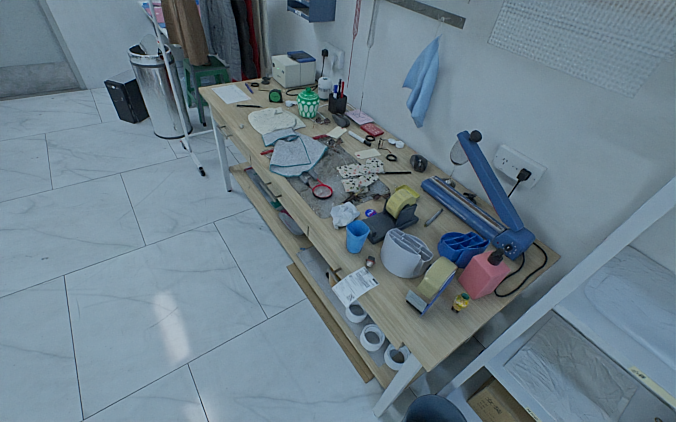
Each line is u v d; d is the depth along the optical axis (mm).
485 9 1054
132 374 1368
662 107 794
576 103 938
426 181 1279
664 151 819
